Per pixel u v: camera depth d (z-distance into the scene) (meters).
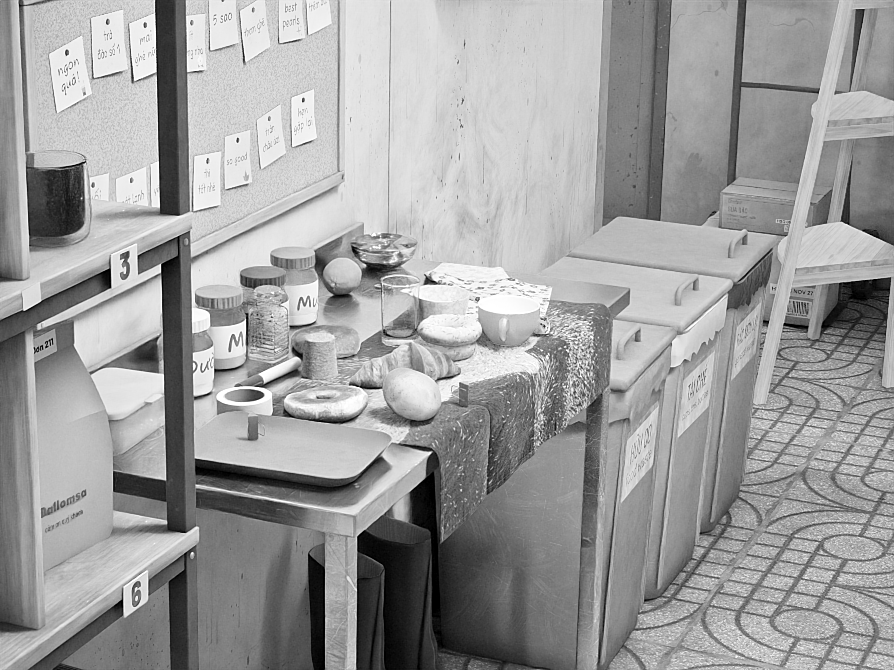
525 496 3.716
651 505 3.929
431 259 3.825
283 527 3.399
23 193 2.007
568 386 3.076
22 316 2.017
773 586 4.181
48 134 2.588
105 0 2.666
